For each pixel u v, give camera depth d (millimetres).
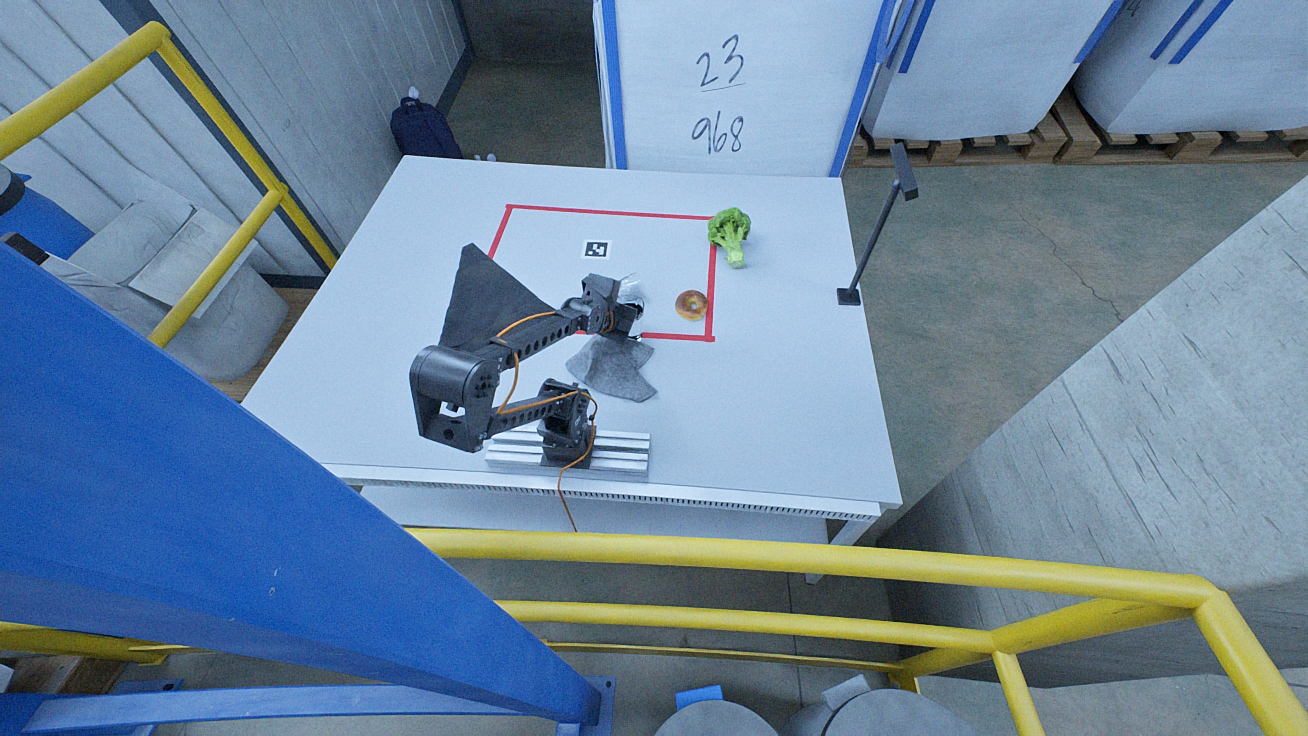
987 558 765
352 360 1382
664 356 1388
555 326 903
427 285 1540
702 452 1223
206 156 2043
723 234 1558
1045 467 1060
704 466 1203
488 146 3333
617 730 1579
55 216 1883
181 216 2000
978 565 754
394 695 1369
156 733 1616
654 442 1239
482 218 1716
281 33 2181
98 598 217
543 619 1176
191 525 231
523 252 1624
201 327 1952
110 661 1667
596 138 3394
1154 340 851
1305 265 685
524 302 1499
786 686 1640
